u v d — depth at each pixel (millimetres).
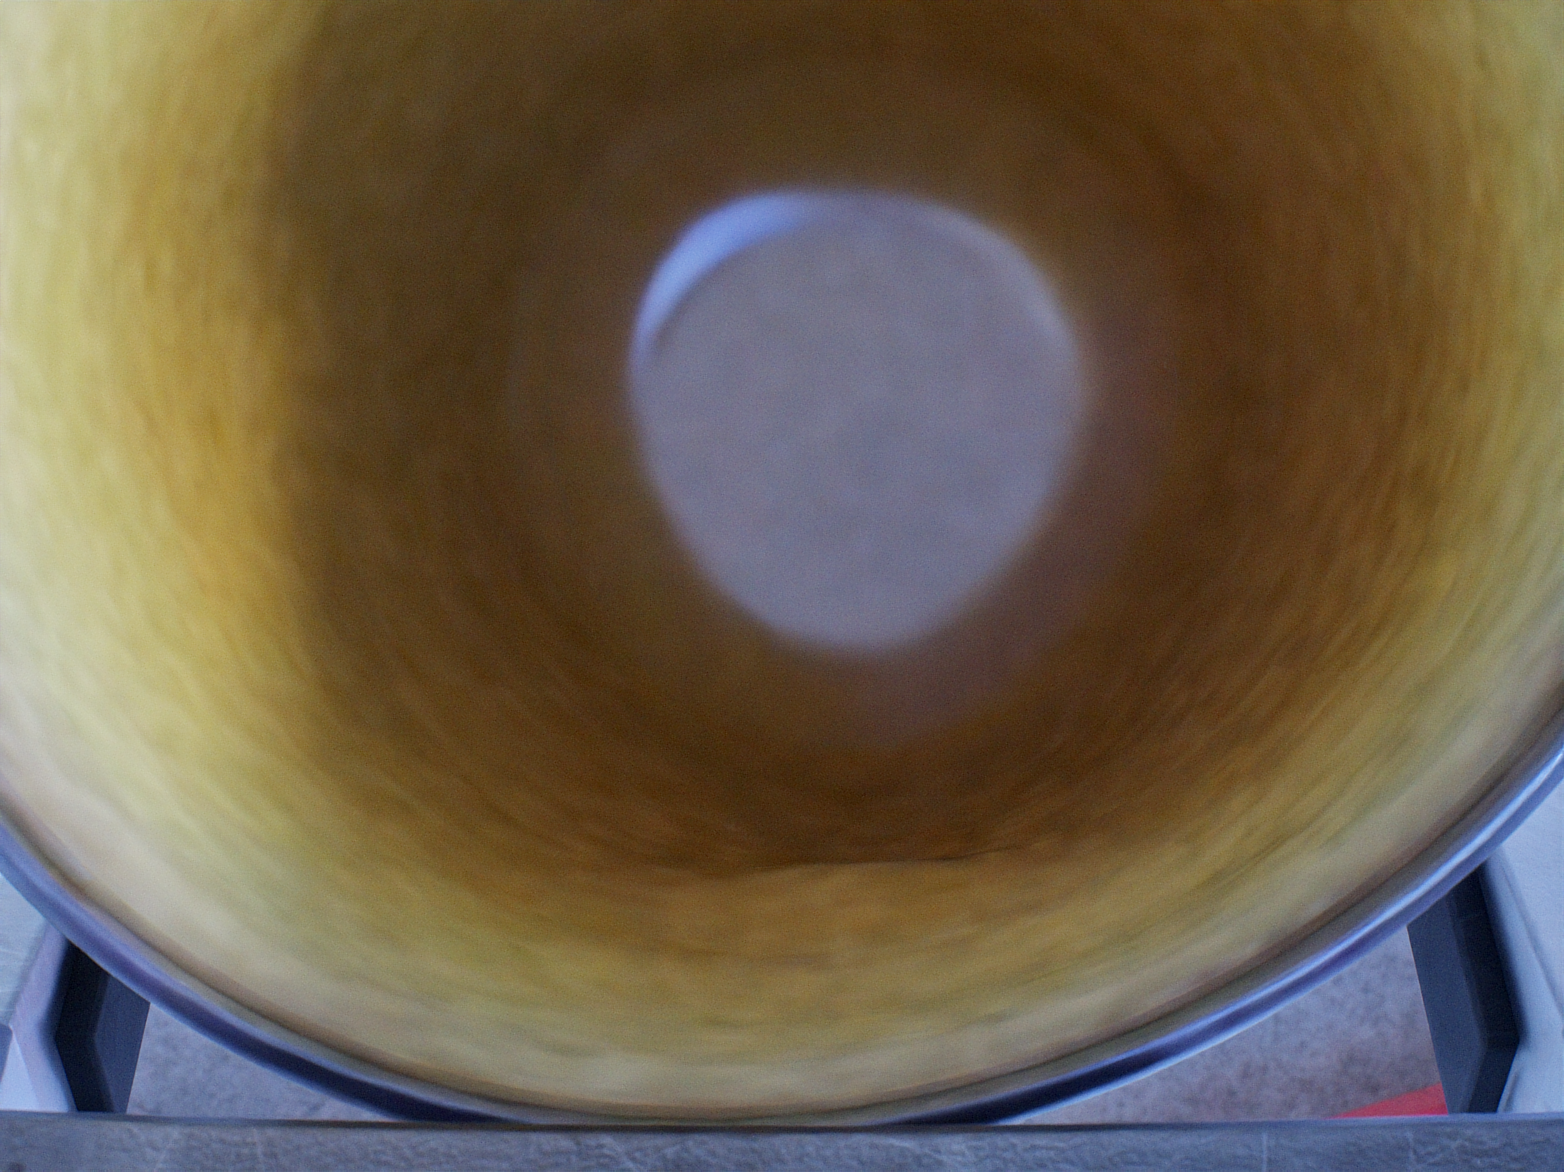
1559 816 128
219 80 140
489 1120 95
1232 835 123
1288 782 123
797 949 132
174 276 139
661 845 154
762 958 130
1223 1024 93
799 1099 98
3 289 120
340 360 160
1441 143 135
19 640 111
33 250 123
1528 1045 119
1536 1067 117
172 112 136
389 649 154
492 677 163
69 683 113
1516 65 122
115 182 131
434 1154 87
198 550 136
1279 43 151
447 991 111
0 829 98
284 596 144
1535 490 115
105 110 129
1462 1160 86
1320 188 154
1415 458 139
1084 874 132
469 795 146
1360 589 138
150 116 134
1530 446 118
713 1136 87
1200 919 107
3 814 98
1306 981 93
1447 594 122
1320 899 98
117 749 113
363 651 150
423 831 135
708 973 126
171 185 138
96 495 126
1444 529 128
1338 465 152
